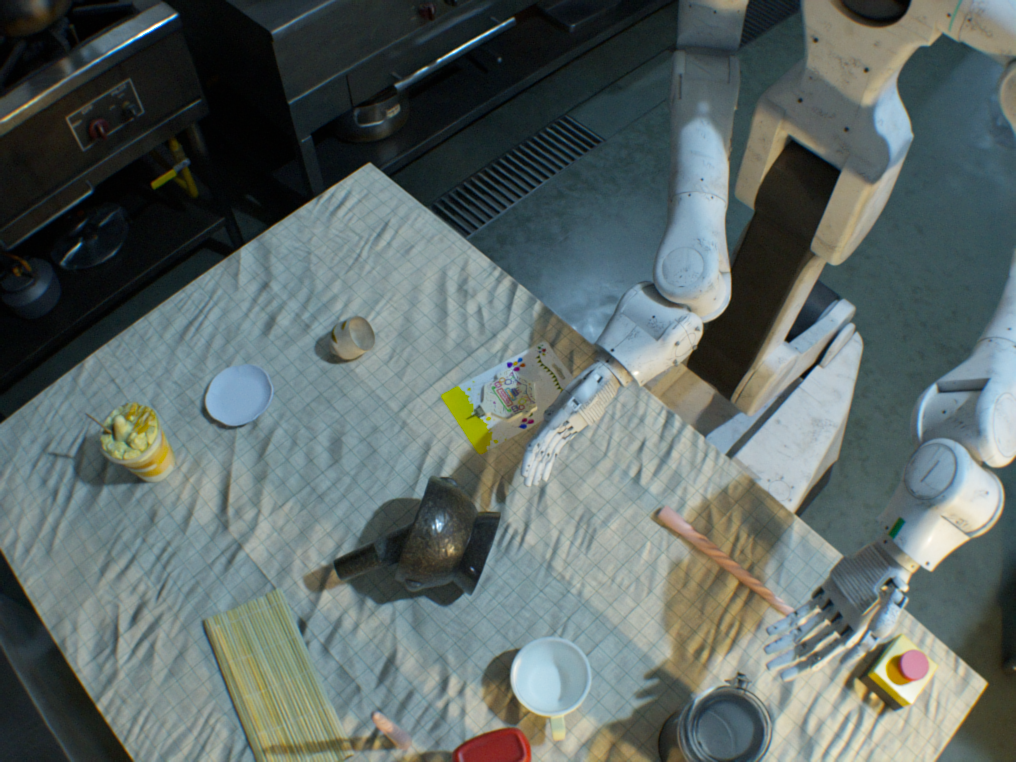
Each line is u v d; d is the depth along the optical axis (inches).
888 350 87.49
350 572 40.02
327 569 43.11
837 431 66.73
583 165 101.66
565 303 90.88
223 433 47.27
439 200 99.00
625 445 46.70
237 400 48.07
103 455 46.53
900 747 37.64
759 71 111.61
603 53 113.26
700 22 40.87
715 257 39.47
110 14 79.89
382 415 47.82
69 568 42.92
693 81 42.27
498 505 44.93
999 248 95.24
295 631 41.02
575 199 98.72
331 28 71.86
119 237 85.06
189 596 42.26
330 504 45.01
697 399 71.12
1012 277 35.11
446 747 38.41
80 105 63.74
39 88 59.87
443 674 40.27
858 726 38.34
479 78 100.50
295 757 37.84
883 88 38.07
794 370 63.04
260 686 39.58
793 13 119.46
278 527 44.31
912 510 29.69
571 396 38.53
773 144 44.36
